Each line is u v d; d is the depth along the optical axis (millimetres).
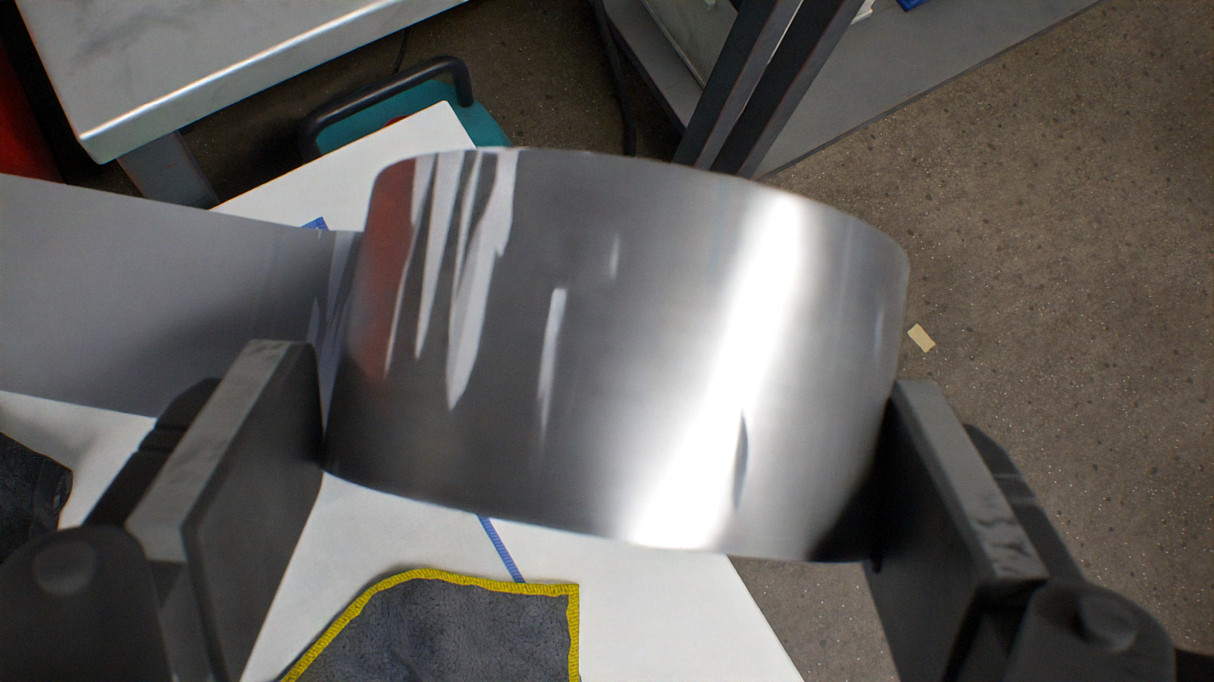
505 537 404
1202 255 1533
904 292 109
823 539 93
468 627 378
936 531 89
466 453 88
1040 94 1580
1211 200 1571
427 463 89
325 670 373
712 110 986
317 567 389
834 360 94
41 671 61
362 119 1088
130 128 440
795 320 91
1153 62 1644
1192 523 1384
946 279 1445
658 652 399
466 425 88
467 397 89
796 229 91
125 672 62
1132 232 1524
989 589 80
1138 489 1388
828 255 93
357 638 379
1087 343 1449
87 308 145
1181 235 1538
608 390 86
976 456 95
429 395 91
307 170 441
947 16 1367
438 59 1039
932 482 91
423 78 1037
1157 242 1526
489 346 89
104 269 146
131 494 86
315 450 114
